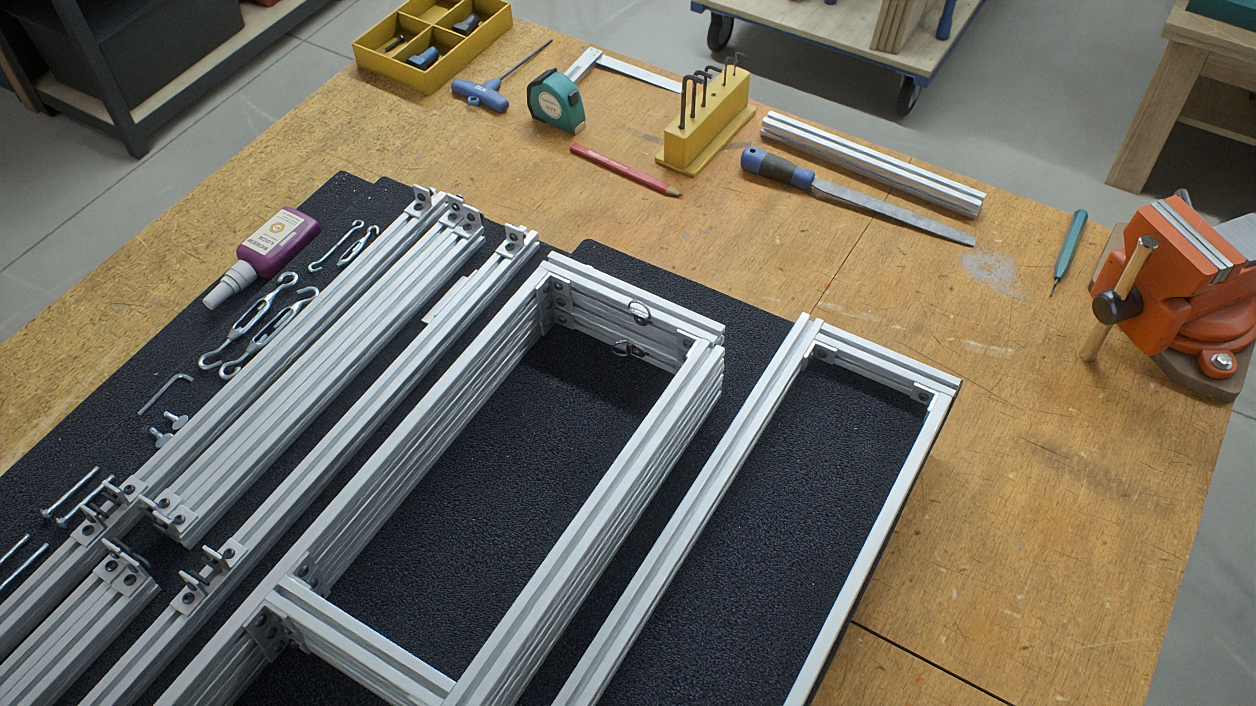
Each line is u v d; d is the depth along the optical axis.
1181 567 0.973
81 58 2.506
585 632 0.872
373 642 0.791
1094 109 2.793
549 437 0.997
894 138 2.734
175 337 1.150
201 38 2.826
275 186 1.339
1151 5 3.096
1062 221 1.266
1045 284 1.202
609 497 0.876
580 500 0.953
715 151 1.351
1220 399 1.089
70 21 2.406
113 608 0.893
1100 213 2.541
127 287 1.233
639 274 1.129
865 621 0.948
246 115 2.859
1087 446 1.061
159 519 0.928
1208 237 1.010
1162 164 2.649
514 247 1.152
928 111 2.801
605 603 0.888
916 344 1.150
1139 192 2.568
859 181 1.319
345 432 1.015
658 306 1.006
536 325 1.056
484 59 1.501
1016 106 2.807
